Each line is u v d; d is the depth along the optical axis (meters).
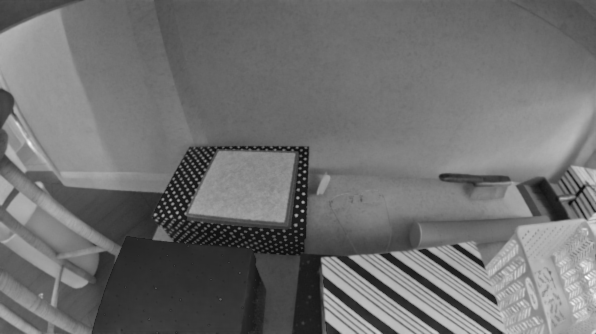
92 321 0.504
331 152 0.721
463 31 0.399
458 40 0.419
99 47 0.460
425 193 0.544
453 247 0.243
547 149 0.587
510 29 0.352
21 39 0.356
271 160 0.475
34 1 0.106
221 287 0.247
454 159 0.693
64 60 0.466
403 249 0.442
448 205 0.513
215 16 0.438
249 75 0.553
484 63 0.443
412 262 0.237
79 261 0.561
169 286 0.244
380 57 0.492
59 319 0.229
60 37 0.405
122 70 0.525
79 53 0.461
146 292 0.235
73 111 0.619
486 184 0.481
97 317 0.201
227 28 0.462
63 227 0.509
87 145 0.746
